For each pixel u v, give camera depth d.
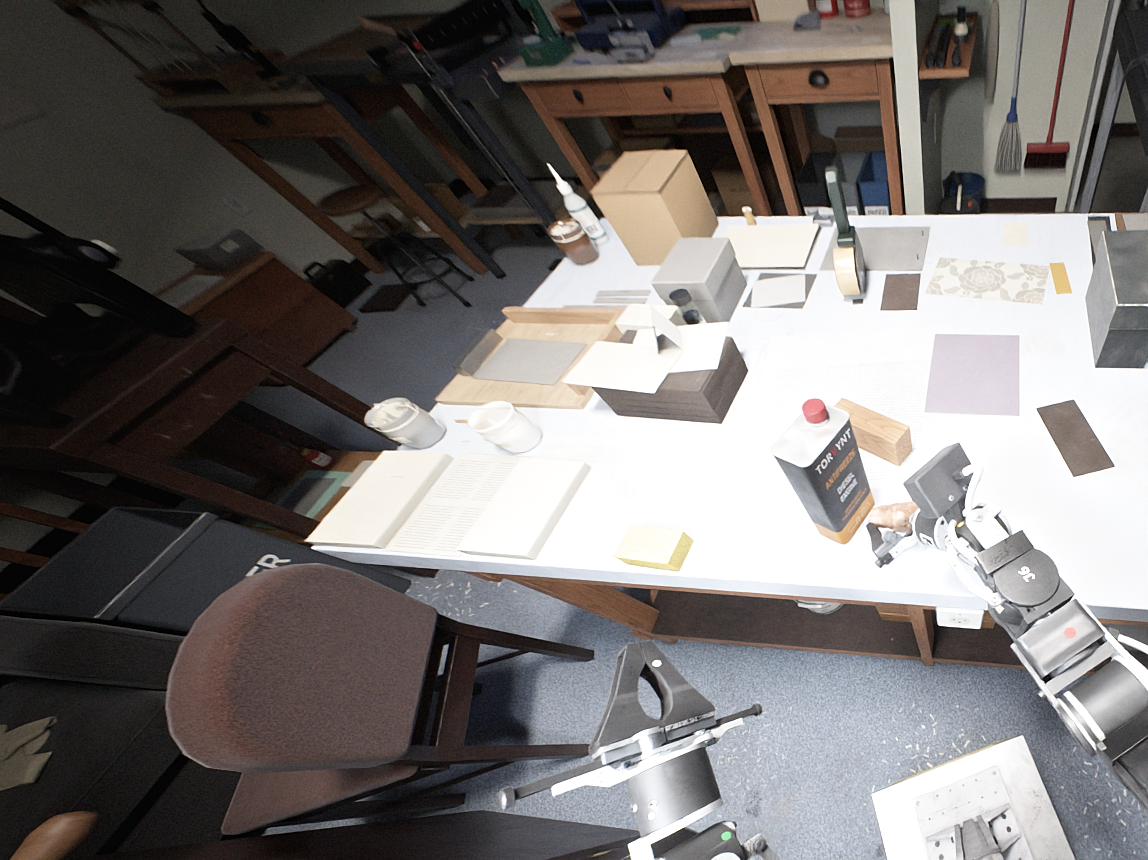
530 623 1.524
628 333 0.794
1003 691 1.333
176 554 1.133
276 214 2.373
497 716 1.376
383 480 0.733
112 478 1.971
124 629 0.979
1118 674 0.322
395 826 1.005
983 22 2.001
